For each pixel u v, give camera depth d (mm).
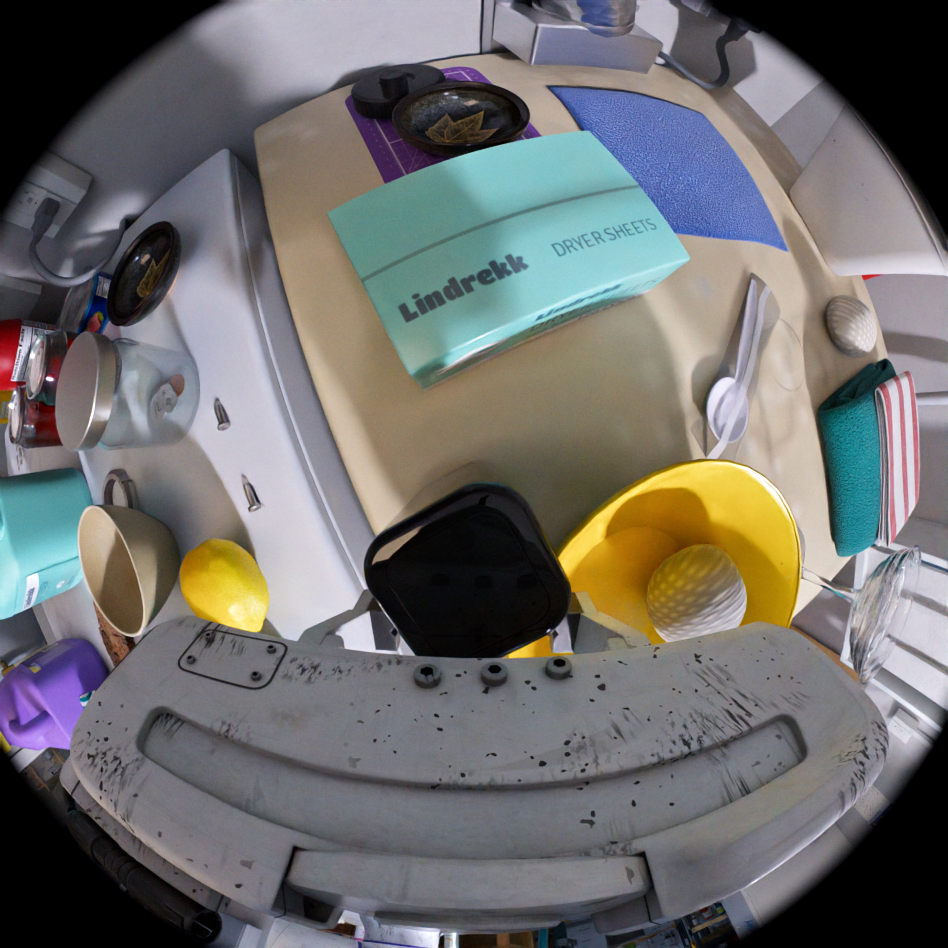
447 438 212
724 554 168
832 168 86
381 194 137
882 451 155
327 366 206
